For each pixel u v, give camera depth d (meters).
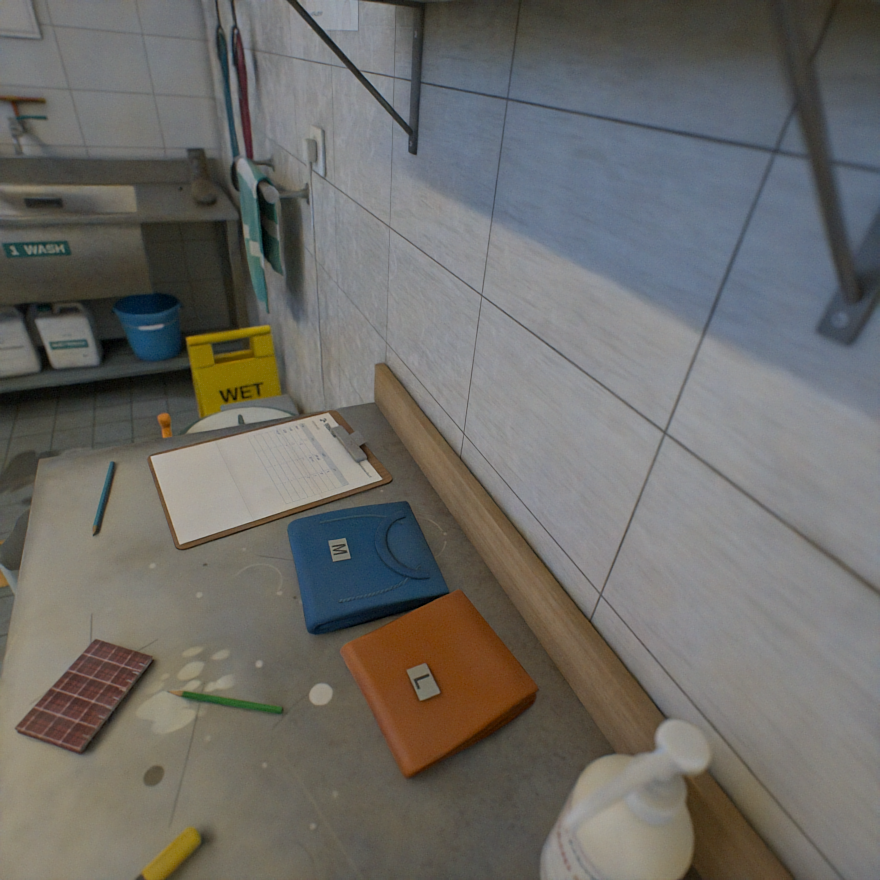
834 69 0.281
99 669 0.554
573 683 0.584
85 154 2.280
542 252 0.526
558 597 0.590
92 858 0.437
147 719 0.528
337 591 0.639
